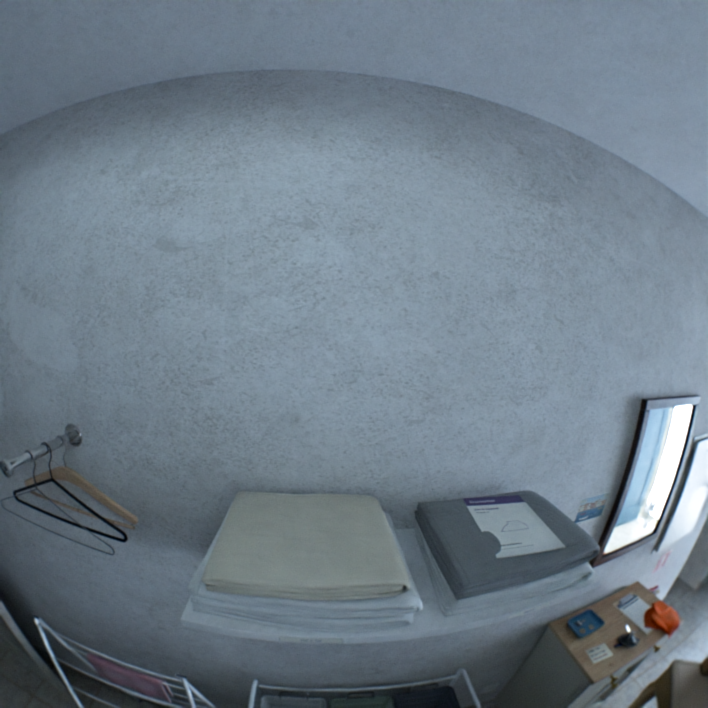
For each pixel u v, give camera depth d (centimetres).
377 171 58.7
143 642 65.2
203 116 54.9
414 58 49.0
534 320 63.5
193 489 61.6
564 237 62.5
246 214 57.8
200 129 55.2
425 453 64.2
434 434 64.0
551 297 63.4
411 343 62.0
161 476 60.9
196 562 63.3
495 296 62.4
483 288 62.1
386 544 45.2
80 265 55.8
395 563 40.5
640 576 79.2
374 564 40.2
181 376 59.6
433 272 61.2
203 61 48.9
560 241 62.5
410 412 63.2
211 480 61.7
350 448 63.0
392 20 38.6
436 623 36.8
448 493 65.5
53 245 54.6
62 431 58.4
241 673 68.3
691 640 58.2
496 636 73.2
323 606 35.2
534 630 75.0
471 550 43.6
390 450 63.6
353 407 62.3
